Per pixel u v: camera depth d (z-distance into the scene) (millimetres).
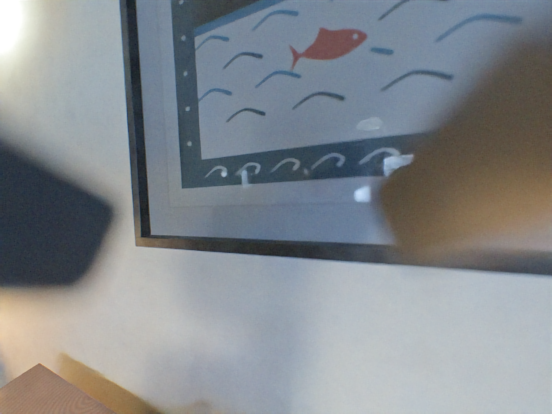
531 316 168
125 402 365
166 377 325
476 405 184
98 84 356
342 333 224
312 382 238
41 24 413
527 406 172
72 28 377
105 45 346
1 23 473
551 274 138
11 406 322
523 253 146
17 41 450
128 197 340
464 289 184
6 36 467
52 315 443
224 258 276
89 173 376
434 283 192
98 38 351
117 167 347
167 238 264
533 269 141
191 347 303
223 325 281
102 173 362
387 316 207
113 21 336
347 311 221
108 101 349
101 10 346
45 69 415
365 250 179
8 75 471
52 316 443
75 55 377
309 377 239
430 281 193
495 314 177
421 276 195
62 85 395
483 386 182
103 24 345
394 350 206
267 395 260
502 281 174
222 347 283
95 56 356
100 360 387
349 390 224
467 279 183
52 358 451
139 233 282
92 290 387
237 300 271
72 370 423
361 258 180
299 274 239
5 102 482
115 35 336
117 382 371
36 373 375
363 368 217
